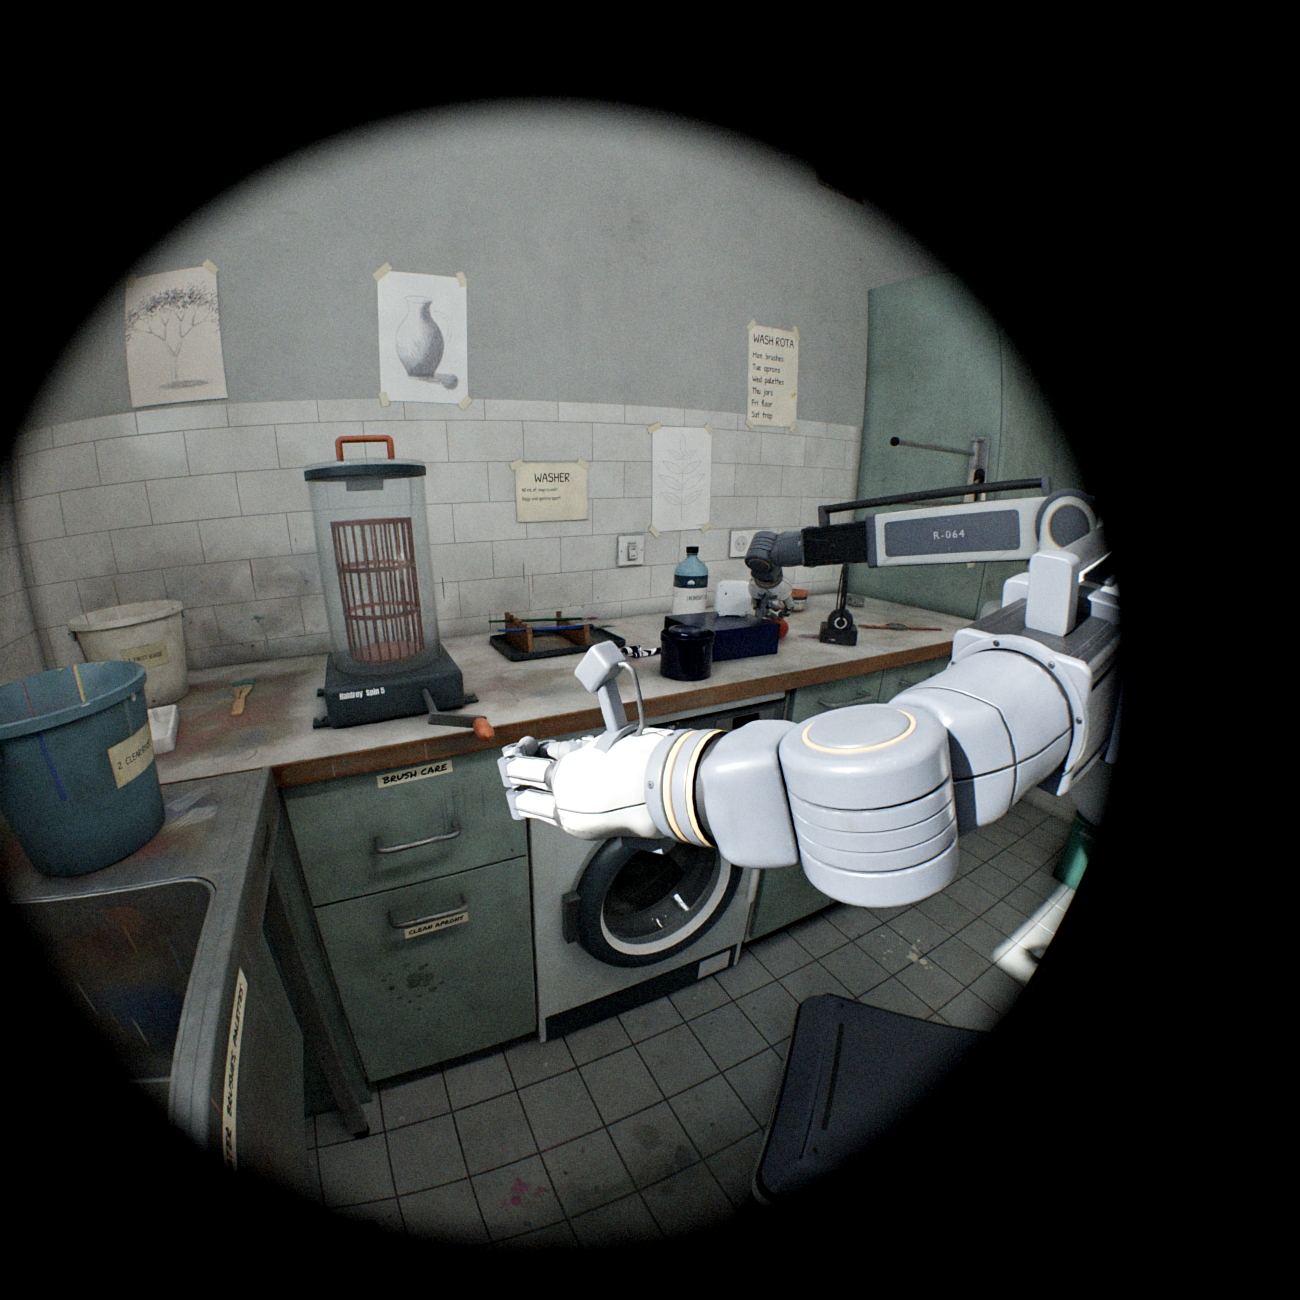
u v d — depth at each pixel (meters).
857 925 1.465
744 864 0.224
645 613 1.587
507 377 1.236
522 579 1.412
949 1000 1.166
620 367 1.326
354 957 0.881
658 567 1.554
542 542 1.400
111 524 1.026
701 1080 1.068
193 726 0.855
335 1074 0.870
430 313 1.128
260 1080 0.421
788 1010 1.220
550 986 1.105
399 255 1.065
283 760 0.732
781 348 1.473
